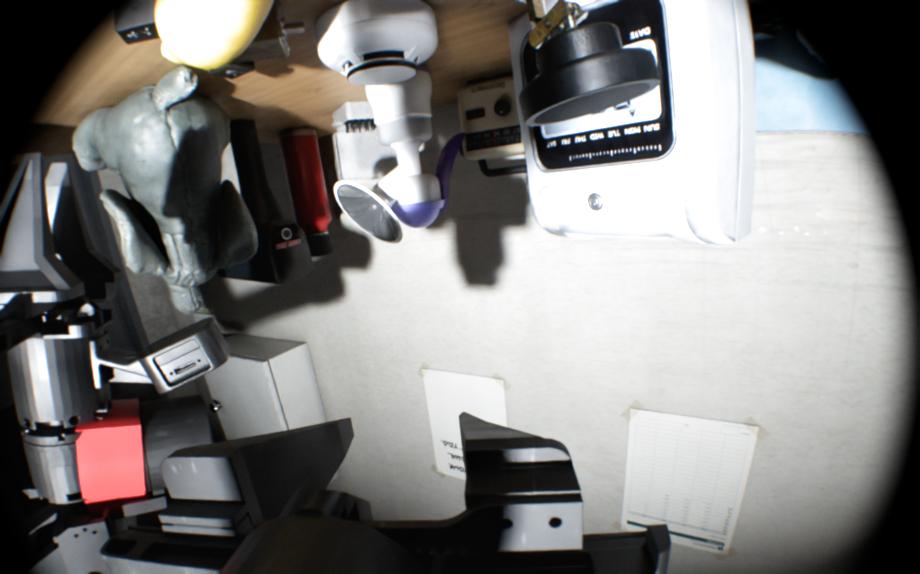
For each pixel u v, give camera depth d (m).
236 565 0.084
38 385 0.200
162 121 0.359
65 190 0.221
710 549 0.753
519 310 0.789
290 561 0.081
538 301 0.763
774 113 0.365
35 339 0.195
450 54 0.436
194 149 0.389
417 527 0.105
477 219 0.767
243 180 0.619
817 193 0.488
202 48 0.195
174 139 0.372
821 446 0.590
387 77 0.339
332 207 0.940
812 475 0.611
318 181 0.763
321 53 0.311
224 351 0.255
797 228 0.517
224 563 0.119
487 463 0.112
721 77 0.264
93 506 0.248
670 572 0.820
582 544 0.108
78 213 0.231
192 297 0.569
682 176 0.292
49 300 0.172
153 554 0.122
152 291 1.504
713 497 0.716
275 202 0.652
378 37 0.287
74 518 0.223
